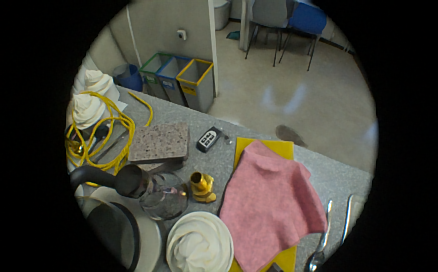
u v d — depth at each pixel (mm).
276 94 1632
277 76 1796
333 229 217
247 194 251
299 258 201
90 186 269
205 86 1269
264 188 255
